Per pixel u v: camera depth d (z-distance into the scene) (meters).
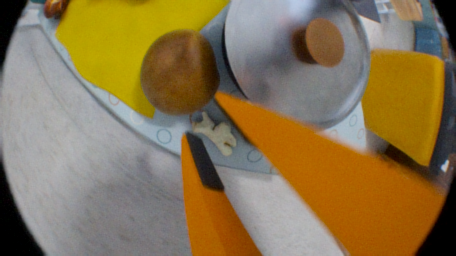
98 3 0.143
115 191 0.143
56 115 0.128
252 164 0.245
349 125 0.243
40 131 0.084
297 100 0.128
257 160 0.243
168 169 0.257
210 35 0.186
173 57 0.130
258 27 0.109
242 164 0.243
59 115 0.134
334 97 0.130
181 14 0.173
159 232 0.139
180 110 0.148
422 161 0.405
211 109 0.215
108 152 0.183
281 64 0.118
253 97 0.119
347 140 0.252
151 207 0.166
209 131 0.208
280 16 0.107
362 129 0.250
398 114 0.670
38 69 0.110
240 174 0.422
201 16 0.177
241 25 0.108
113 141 0.208
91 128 0.184
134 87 0.195
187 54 0.127
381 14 0.898
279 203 0.402
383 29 0.960
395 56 0.686
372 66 0.951
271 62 0.118
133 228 0.119
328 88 0.127
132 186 0.172
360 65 0.123
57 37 0.138
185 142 0.068
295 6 0.104
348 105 0.134
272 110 0.129
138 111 0.205
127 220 0.123
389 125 0.802
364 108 1.114
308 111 0.132
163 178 0.230
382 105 0.854
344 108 0.135
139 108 0.204
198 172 0.053
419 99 0.427
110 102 0.198
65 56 0.159
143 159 0.232
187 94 0.138
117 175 0.166
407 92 0.553
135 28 0.171
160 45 0.130
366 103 1.066
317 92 0.127
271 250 0.208
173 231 0.154
